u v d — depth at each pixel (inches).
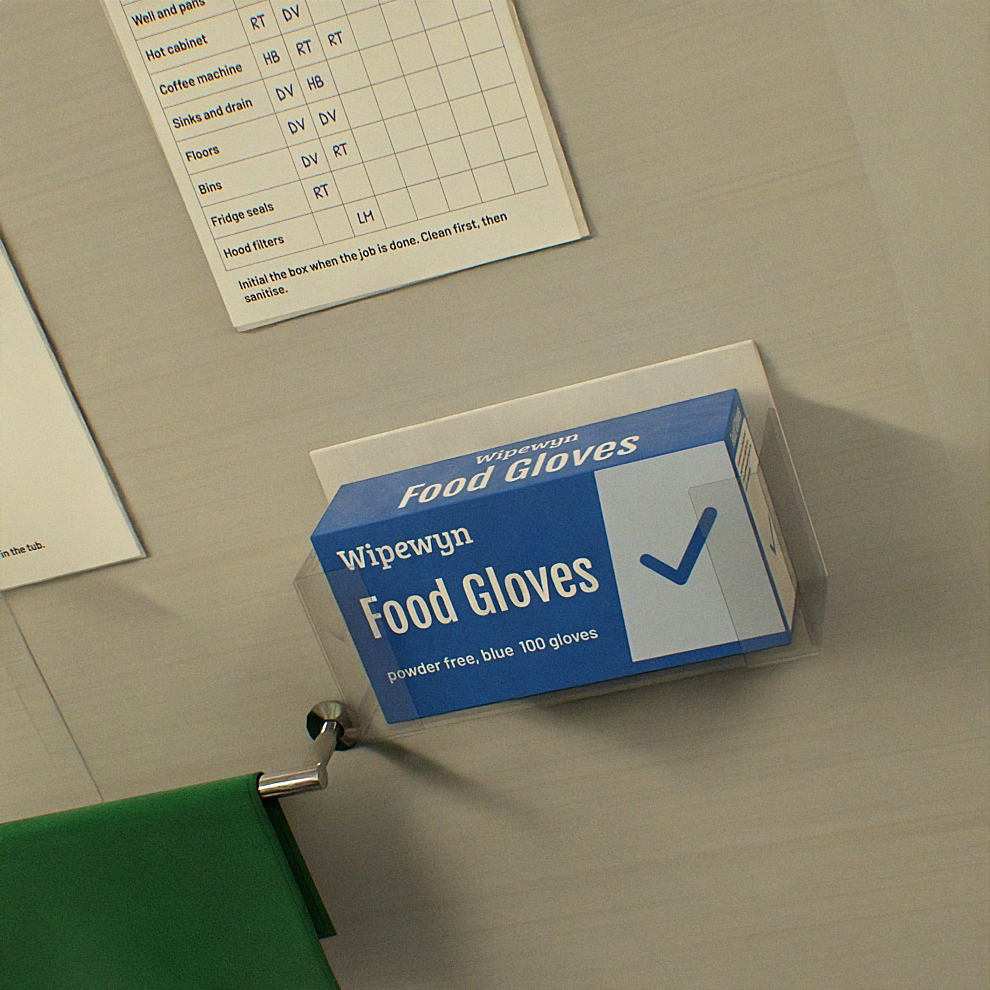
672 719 47.30
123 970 50.38
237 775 50.73
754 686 46.44
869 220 40.94
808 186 40.88
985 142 39.76
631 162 41.42
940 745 46.12
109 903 49.67
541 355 43.79
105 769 51.52
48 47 42.95
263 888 48.53
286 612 48.20
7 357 46.45
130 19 42.14
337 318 44.41
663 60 40.34
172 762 50.97
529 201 42.11
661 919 50.00
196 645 49.19
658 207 41.73
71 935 50.47
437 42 40.99
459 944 51.70
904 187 40.49
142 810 48.29
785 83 40.04
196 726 50.30
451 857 50.50
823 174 40.71
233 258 44.12
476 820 49.82
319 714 49.03
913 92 39.61
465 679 44.27
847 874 48.25
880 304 41.69
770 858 48.50
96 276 45.18
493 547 42.61
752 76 40.11
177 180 43.56
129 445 47.00
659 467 40.96
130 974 50.37
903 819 47.22
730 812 48.15
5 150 44.24
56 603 49.48
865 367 42.37
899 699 45.80
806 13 39.35
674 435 41.41
